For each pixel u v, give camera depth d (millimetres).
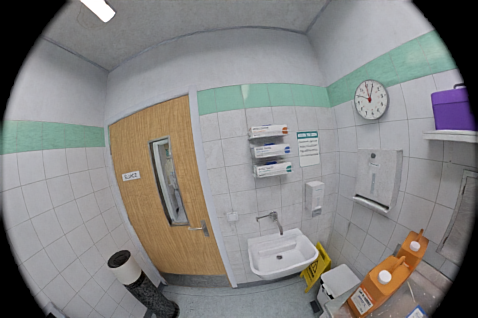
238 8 464
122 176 851
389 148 396
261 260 849
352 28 275
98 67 487
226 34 693
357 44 326
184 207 924
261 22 622
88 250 401
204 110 805
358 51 353
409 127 239
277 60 761
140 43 547
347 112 671
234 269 1056
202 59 735
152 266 1026
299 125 854
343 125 750
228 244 992
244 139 854
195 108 796
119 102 735
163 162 2881
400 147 319
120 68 660
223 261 1025
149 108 779
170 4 302
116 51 476
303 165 904
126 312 390
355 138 660
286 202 950
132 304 509
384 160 383
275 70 779
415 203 228
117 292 452
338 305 243
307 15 461
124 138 801
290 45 731
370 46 253
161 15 369
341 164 857
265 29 691
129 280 498
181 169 876
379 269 186
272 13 508
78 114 435
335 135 870
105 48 368
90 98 522
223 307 854
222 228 960
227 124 831
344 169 827
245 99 806
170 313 652
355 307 178
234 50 732
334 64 605
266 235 978
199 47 708
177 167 872
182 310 771
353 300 207
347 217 800
